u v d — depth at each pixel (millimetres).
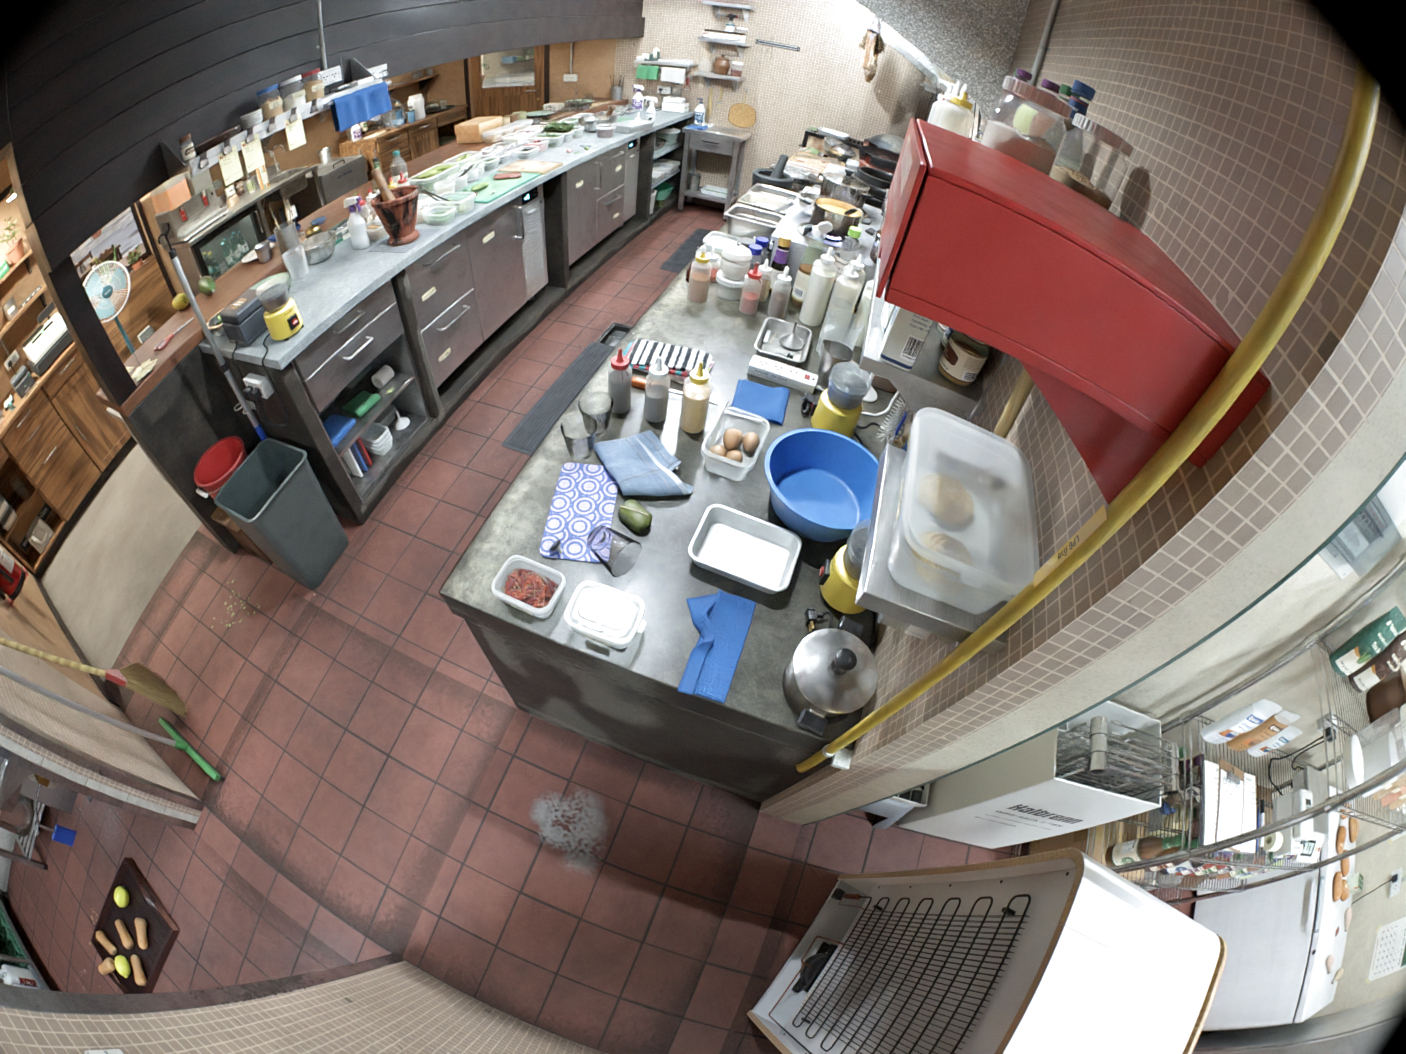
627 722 1314
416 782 1528
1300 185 99
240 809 1350
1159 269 240
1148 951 447
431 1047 754
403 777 1530
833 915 1401
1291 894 743
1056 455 531
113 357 963
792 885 1471
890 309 854
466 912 1332
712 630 1040
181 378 1306
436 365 2151
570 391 2531
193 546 1873
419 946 1245
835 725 973
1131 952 452
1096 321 242
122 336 2013
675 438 1328
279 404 1460
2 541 1214
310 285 1505
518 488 1204
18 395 1158
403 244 1652
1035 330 269
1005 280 254
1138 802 878
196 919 1076
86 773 775
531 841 1481
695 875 1473
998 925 659
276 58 850
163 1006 311
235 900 1168
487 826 1488
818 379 1505
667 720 1177
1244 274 201
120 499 1962
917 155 244
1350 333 100
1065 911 513
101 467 1937
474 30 1556
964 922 782
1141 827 1105
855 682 913
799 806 1355
